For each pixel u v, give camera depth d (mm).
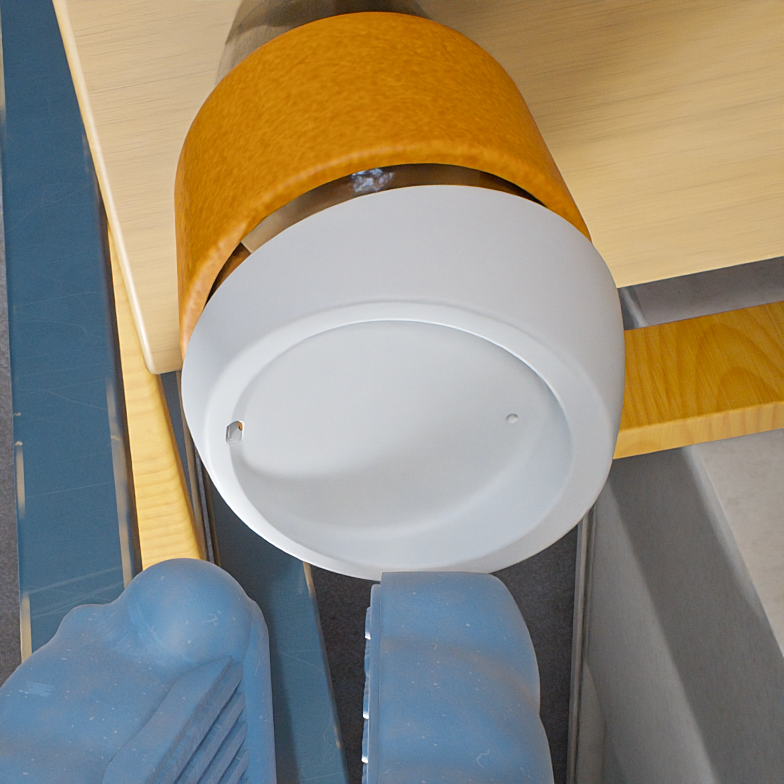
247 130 320
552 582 1786
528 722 193
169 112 387
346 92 312
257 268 294
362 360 300
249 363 295
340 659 1848
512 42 385
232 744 208
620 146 413
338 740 883
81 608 213
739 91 405
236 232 309
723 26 390
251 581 958
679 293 1213
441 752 182
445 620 203
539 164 312
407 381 306
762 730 1125
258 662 209
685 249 443
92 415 540
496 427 319
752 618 1099
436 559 334
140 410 720
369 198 289
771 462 1103
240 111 325
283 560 965
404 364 303
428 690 189
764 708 1110
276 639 930
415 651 196
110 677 199
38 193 617
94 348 560
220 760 205
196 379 308
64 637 208
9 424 1490
